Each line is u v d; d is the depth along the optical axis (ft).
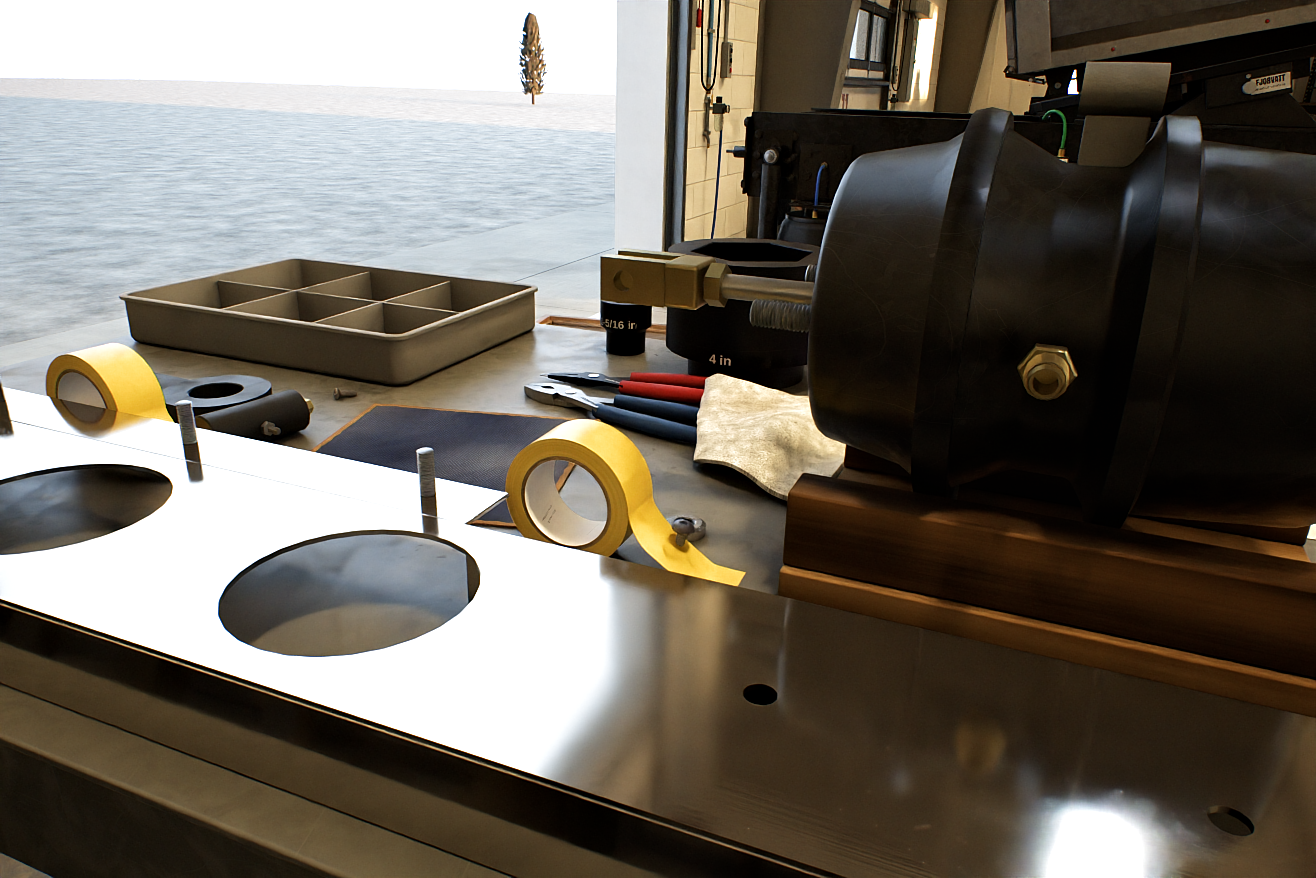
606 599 1.391
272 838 1.152
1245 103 8.387
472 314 3.055
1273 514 1.463
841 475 2.117
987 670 1.246
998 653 1.285
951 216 1.427
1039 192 1.482
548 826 1.052
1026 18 26.330
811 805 1.005
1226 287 1.320
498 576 1.447
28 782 1.353
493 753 1.069
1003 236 1.440
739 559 1.856
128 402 2.152
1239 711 1.177
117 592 1.375
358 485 1.752
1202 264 1.332
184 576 1.423
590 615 1.349
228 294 3.500
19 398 2.157
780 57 20.635
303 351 2.903
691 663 1.244
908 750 1.092
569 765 1.054
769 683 1.207
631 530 1.780
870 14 29.822
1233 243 1.330
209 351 3.065
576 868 1.057
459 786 1.089
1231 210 1.350
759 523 2.010
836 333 1.567
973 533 1.554
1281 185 1.365
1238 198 1.359
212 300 3.495
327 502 1.680
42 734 1.320
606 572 1.467
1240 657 1.451
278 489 1.726
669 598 1.399
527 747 1.080
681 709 1.153
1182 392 1.355
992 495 2.034
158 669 1.248
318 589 1.707
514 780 1.049
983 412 1.507
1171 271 1.310
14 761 1.349
